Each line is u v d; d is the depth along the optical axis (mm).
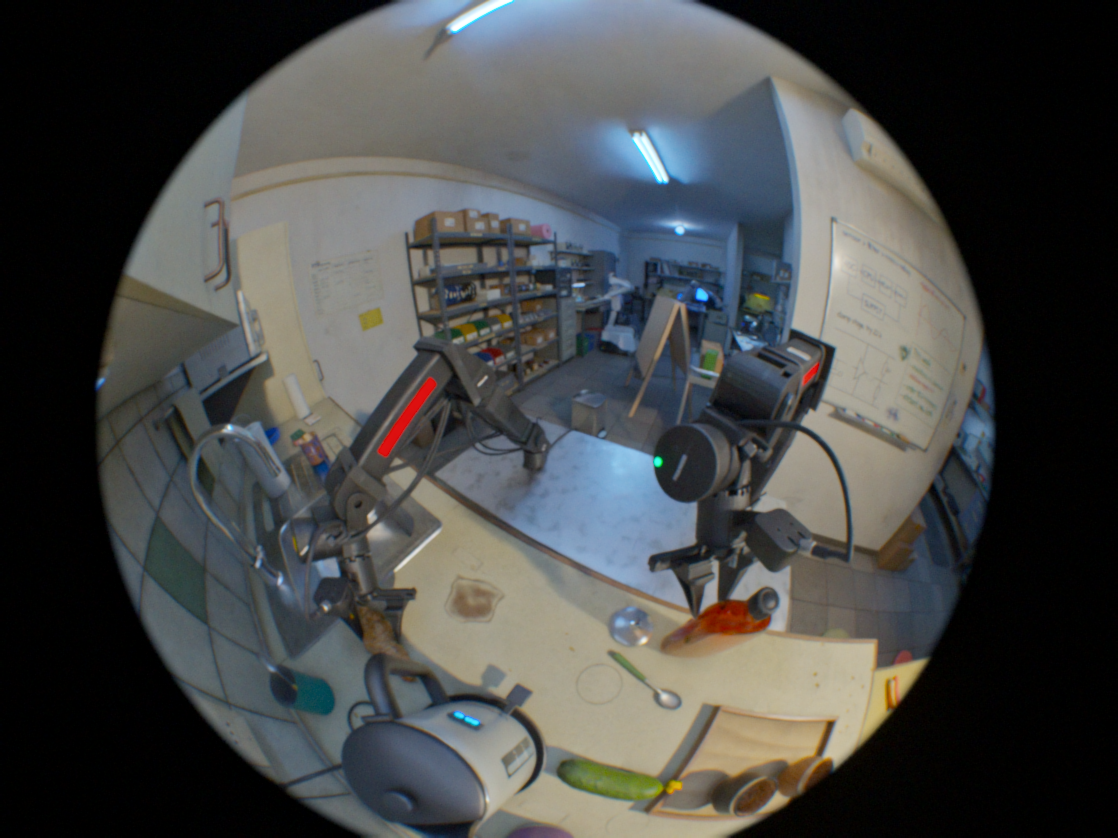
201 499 149
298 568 379
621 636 290
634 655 265
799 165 303
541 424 866
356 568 254
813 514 998
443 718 112
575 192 2845
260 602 231
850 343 570
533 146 1434
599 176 2163
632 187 2419
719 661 220
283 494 523
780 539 123
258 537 367
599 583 378
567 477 653
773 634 219
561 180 2359
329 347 1470
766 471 326
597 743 152
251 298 572
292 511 476
